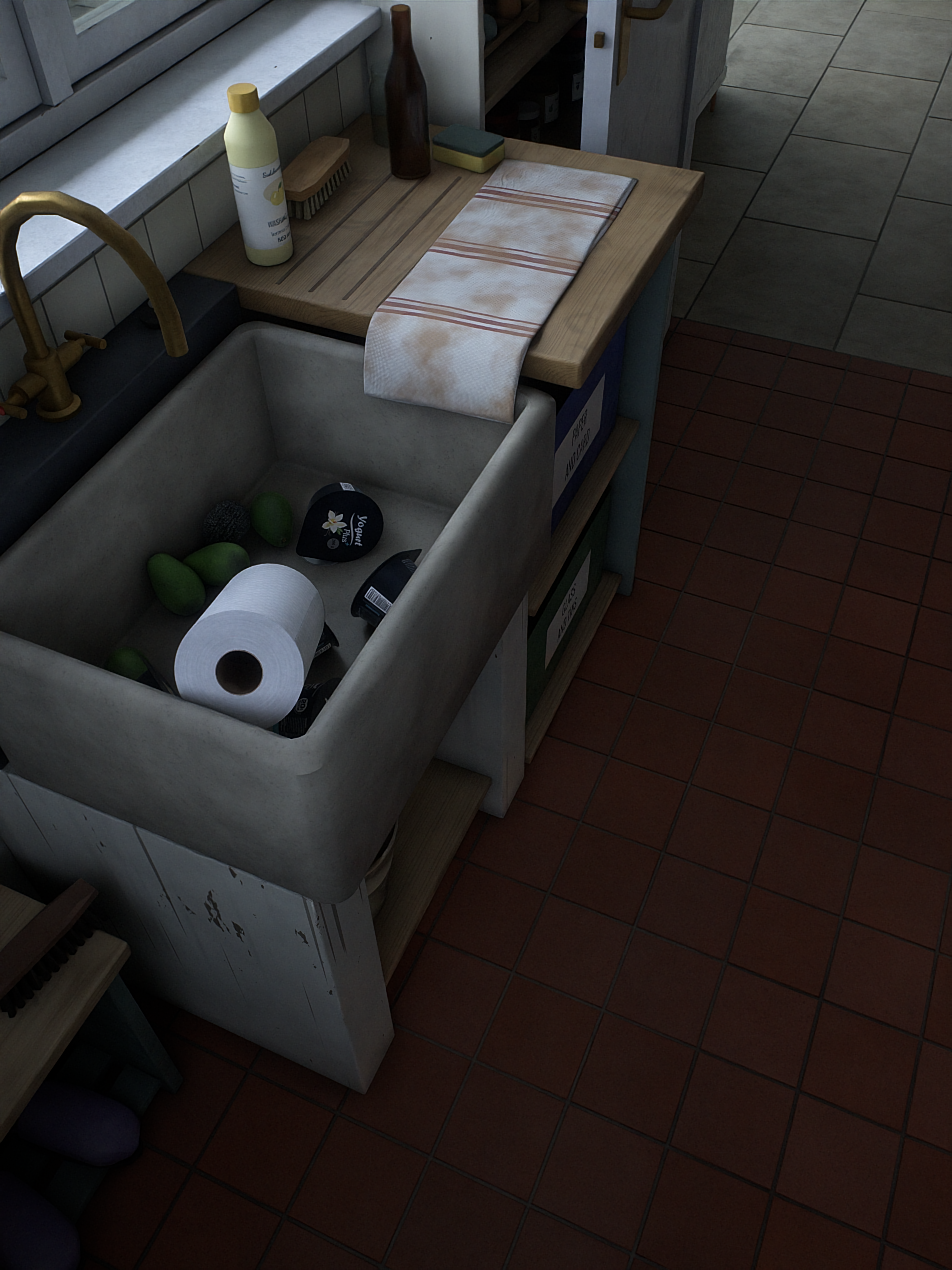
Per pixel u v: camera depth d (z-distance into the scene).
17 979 1.242
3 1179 1.446
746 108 3.823
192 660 1.054
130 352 1.354
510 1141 1.585
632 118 1.969
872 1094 1.615
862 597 2.274
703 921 1.804
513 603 1.426
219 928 1.375
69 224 1.265
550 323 1.372
